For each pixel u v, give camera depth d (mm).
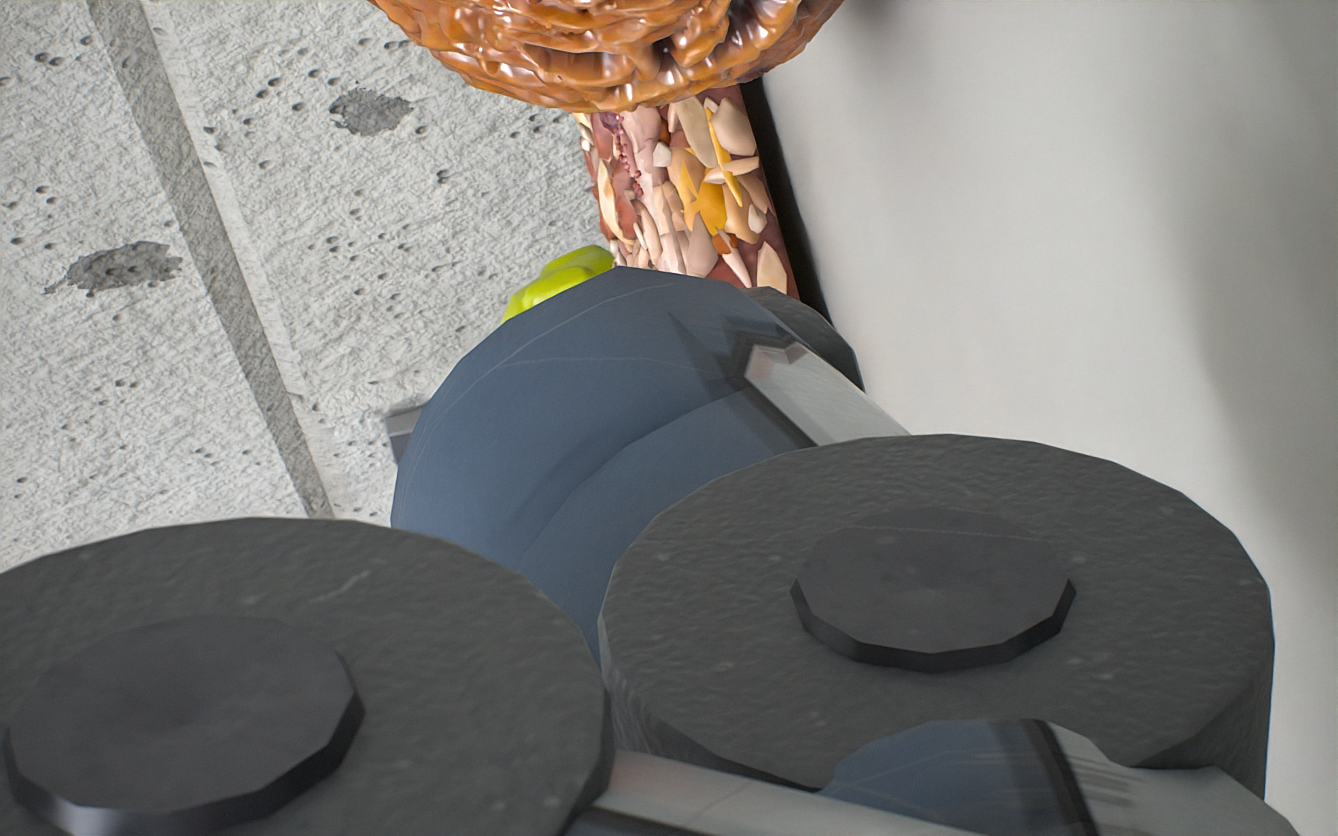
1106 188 126
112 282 524
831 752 64
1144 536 71
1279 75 105
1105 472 75
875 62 176
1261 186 105
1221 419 117
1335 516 104
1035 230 143
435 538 54
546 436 82
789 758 63
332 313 561
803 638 68
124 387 568
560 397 83
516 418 84
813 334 93
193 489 627
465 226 541
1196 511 72
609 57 158
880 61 174
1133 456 133
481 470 83
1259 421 111
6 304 521
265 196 509
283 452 621
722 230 223
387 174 513
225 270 536
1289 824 65
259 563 53
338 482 647
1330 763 113
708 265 222
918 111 166
